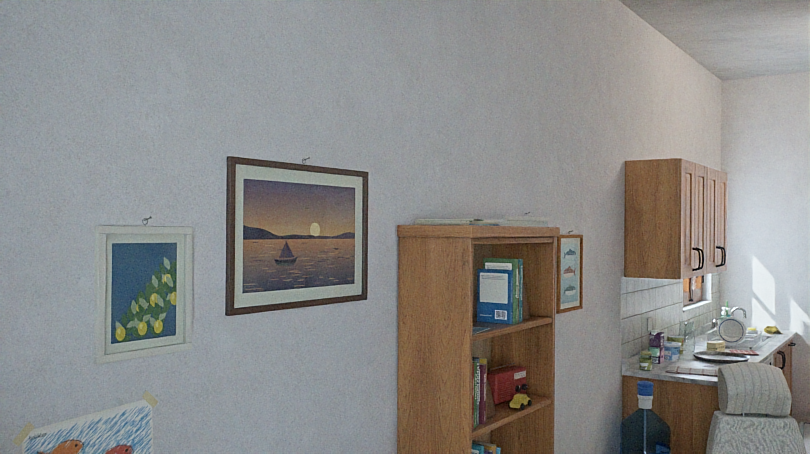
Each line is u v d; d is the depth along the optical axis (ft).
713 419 11.900
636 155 14.886
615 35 13.827
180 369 5.691
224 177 6.044
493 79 9.864
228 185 6.041
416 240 7.857
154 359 5.496
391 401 7.978
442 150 8.813
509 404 8.595
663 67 16.438
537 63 11.001
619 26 14.010
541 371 9.267
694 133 18.739
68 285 4.937
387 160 7.900
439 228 7.641
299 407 6.789
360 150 7.517
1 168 4.573
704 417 13.313
